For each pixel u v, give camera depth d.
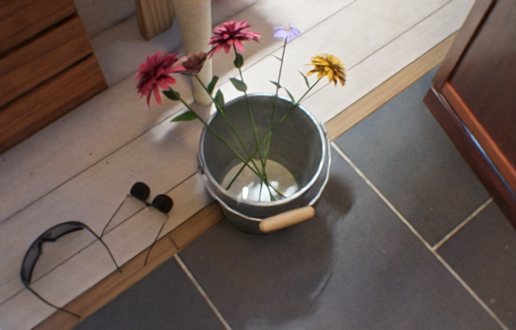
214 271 0.998
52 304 0.964
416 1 1.302
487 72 0.954
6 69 0.939
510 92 0.919
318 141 0.896
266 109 0.945
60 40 0.975
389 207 1.063
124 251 1.010
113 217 1.039
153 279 0.988
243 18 1.265
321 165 0.854
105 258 1.003
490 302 0.985
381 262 1.013
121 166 1.088
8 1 0.842
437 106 1.130
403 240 1.034
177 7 0.878
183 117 0.863
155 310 0.964
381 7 1.290
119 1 1.279
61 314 0.957
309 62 1.213
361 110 1.161
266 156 0.949
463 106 1.048
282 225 0.824
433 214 1.059
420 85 1.193
